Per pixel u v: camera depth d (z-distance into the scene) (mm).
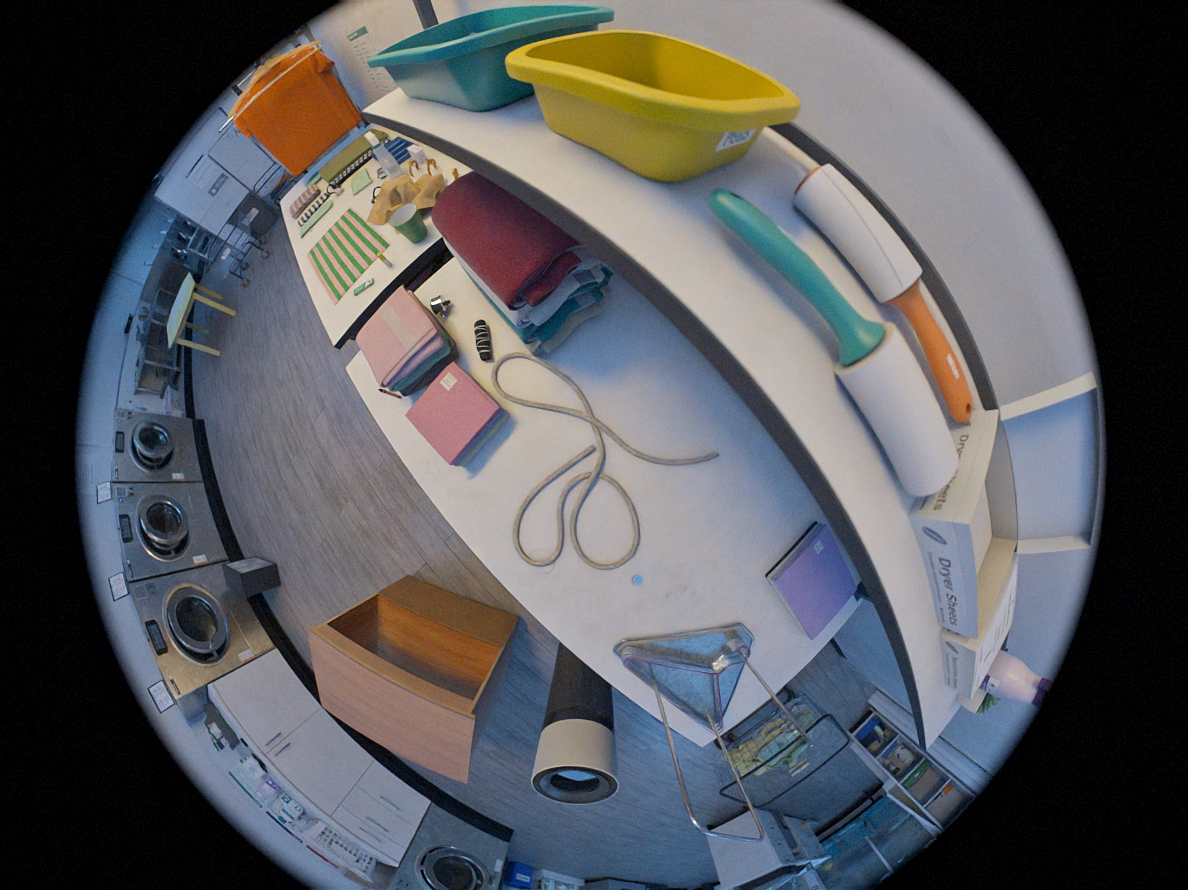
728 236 158
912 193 102
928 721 136
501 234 391
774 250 124
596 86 85
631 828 1401
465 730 691
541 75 89
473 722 692
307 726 1023
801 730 296
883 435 133
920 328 130
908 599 148
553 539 650
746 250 158
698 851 1350
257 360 1577
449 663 1142
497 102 156
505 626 1310
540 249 384
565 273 405
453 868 783
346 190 703
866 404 132
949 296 116
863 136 96
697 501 649
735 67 89
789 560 609
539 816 1419
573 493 653
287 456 1541
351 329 688
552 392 660
